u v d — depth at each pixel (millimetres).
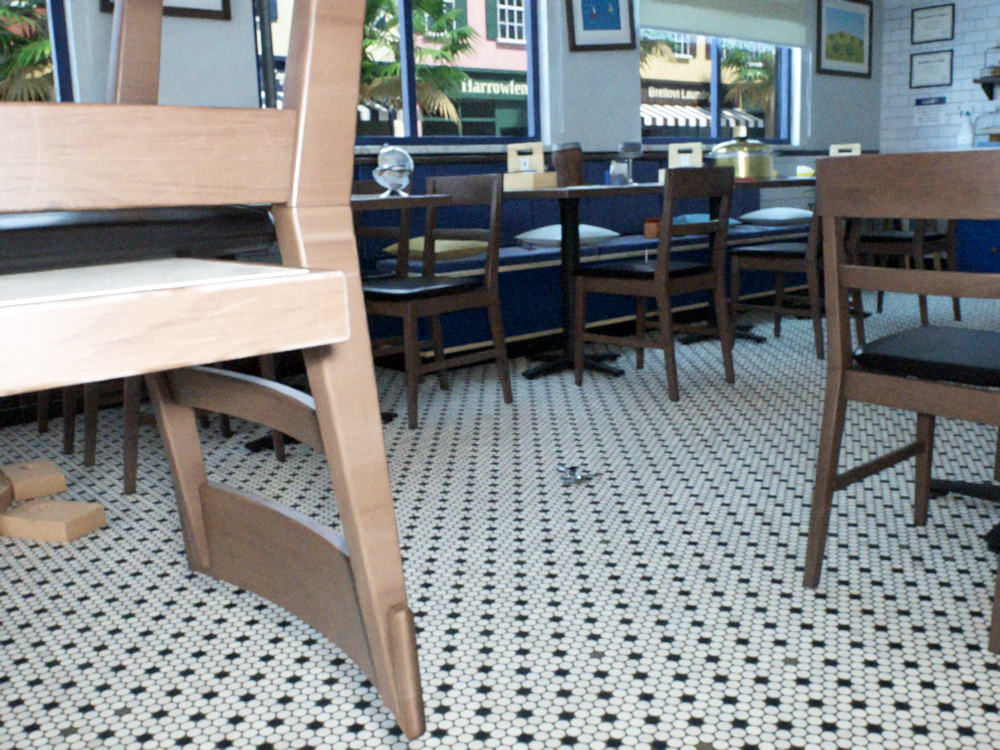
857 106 6610
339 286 404
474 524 2164
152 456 2820
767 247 4067
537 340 4243
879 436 2739
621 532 2080
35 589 1878
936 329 1880
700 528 2084
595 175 4898
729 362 3490
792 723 1326
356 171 4000
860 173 1541
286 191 562
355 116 580
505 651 1571
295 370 3967
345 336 410
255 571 896
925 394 1584
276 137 552
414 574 1897
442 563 1948
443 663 1538
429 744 1313
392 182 2829
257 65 3742
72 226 482
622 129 5070
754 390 3382
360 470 622
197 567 958
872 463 1844
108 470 2691
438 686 1467
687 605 1712
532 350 4231
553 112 4729
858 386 1684
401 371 3958
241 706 1426
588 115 4891
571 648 1572
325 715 1395
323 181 572
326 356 592
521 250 4250
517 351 4172
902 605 1671
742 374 3658
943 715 1324
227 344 374
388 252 4119
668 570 1869
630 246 4465
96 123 483
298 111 557
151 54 825
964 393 1529
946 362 1574
